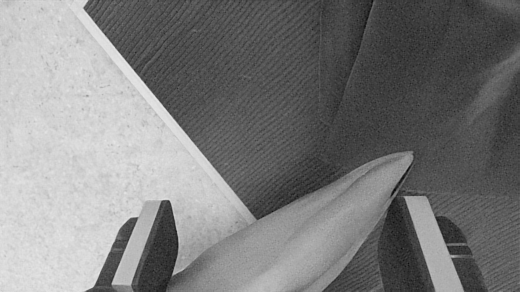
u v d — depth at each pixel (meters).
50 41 0.215
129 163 0.236
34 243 0.277
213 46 0.196
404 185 0.200
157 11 0.194
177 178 0.234
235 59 0.196
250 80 0.199
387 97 0.184
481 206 0.202
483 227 0.206
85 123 0.231
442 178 0.197
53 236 0.271
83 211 0.257
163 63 0.204
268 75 0.196
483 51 0.155
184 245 0.252
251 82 0.199
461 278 0.081
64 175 0.249
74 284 0.286
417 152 0.188
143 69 0.208
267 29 0.188
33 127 0.239
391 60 0.175
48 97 0.229
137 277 0.091
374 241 0.222
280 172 0.216
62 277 0.285
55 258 0.279
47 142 0.241
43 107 0.232
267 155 0.214
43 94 0.229
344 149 0.200
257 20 0.187
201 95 0.207
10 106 0.236
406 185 0.200
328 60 0.182
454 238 0.088
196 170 0.229
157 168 0.234
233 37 0.192
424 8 0.160
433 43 0.166
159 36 0.199
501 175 0.193
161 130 0.223
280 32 0.187
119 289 0.092
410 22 0.165
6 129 0.243
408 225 0.088
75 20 0.207
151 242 0.098
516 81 0.174
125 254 0.097
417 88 0.178
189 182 0.233
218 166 0.222
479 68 0.159
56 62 0.219
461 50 0.159
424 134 0.183
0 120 0.242
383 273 0.104
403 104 0.184
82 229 0.264
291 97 0.198
